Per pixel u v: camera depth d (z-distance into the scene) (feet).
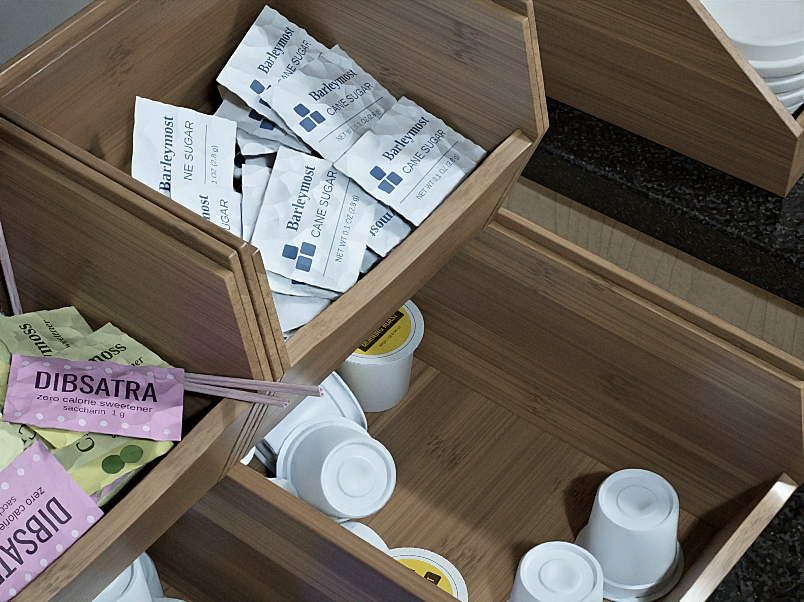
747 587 2.742
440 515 2.804
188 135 2.438
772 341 3.434
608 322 2.654
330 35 2.632
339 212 2.436
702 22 3.186
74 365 2.193
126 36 2.410
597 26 3.336
